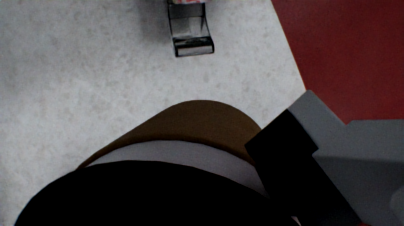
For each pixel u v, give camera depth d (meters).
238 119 0.122
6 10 0.283
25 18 0.288
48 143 0.318
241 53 0.328
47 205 0.065
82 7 0.295
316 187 0.061
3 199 0.323
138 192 0.062
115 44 0.307
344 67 1.347
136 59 0.314
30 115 0.309
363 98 1.395
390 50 1.366
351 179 0.056
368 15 1.313
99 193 0.063
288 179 0.060
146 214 0.057
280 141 0.066
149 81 0.320
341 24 1.303
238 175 0.074
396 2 1.320
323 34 1.301
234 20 0.320
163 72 0.321
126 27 0.305
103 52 0.307
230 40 0.324
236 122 0.116
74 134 0.320
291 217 0.073
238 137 0.098
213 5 0.313
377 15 1.319
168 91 0.325
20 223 0.068
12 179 0.320
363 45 1.339
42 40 0.295
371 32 1.332
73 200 0.063
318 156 0.057
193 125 0.097
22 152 0.315
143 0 0.302
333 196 0.062
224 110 0.128
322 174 0.060
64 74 0.306
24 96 0.304
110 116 0.322
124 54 0.311
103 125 0.323
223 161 0.079
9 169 0.317
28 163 0.319
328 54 1.323
